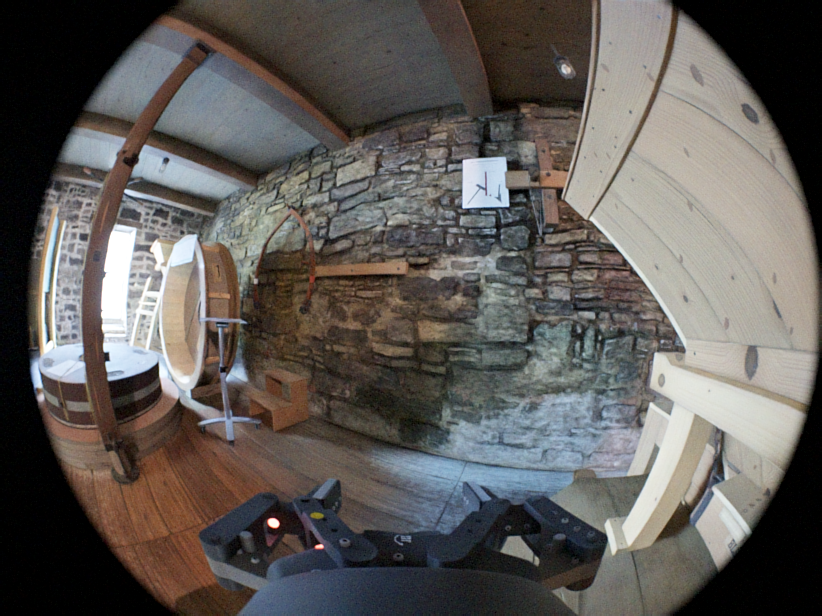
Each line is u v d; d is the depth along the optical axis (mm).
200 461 958
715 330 220
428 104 1847
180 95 831
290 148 2439
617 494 427
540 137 1538
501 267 1630
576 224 1451
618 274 1329
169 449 878
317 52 1064
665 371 345
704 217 178
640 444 661
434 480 1384
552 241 1502
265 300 2563
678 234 263
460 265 1740
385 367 1961
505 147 1637
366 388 2012
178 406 1302
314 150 2443
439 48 1133
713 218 158
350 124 2136
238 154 2286
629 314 1300
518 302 1593
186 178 2398
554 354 1486
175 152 1494
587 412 1355
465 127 1751
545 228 1526
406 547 58
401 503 1127
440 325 1787
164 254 2516
